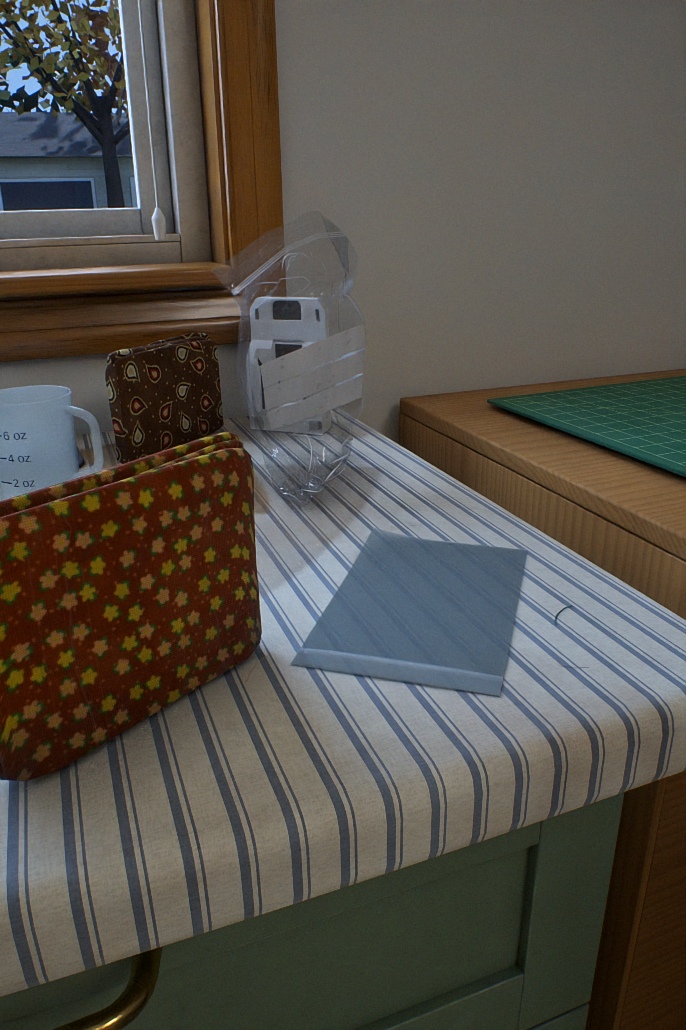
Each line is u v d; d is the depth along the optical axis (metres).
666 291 1.011
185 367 0.699
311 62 0.755
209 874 0.262
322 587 0.443
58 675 0.284
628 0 0.855
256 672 0.361
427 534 0.513
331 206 0.810
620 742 0.322
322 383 0.570
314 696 0.342
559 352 0.980
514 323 0.941
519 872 0.437
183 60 0.763
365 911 0.399
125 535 0.293
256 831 0.270
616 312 0.992
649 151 0.931
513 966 0.465
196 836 0.266
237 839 0.267
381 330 0.879
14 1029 0.340
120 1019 0.298
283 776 0.293
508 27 0.815
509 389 0.930
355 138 0.796
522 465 0.674
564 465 0.648
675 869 0.611
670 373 1.011
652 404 0.809
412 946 0.424
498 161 0.863
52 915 0.244
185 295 0.777
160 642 0.320
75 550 0.277
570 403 0.817
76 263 0.790
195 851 0.262
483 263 0.898
